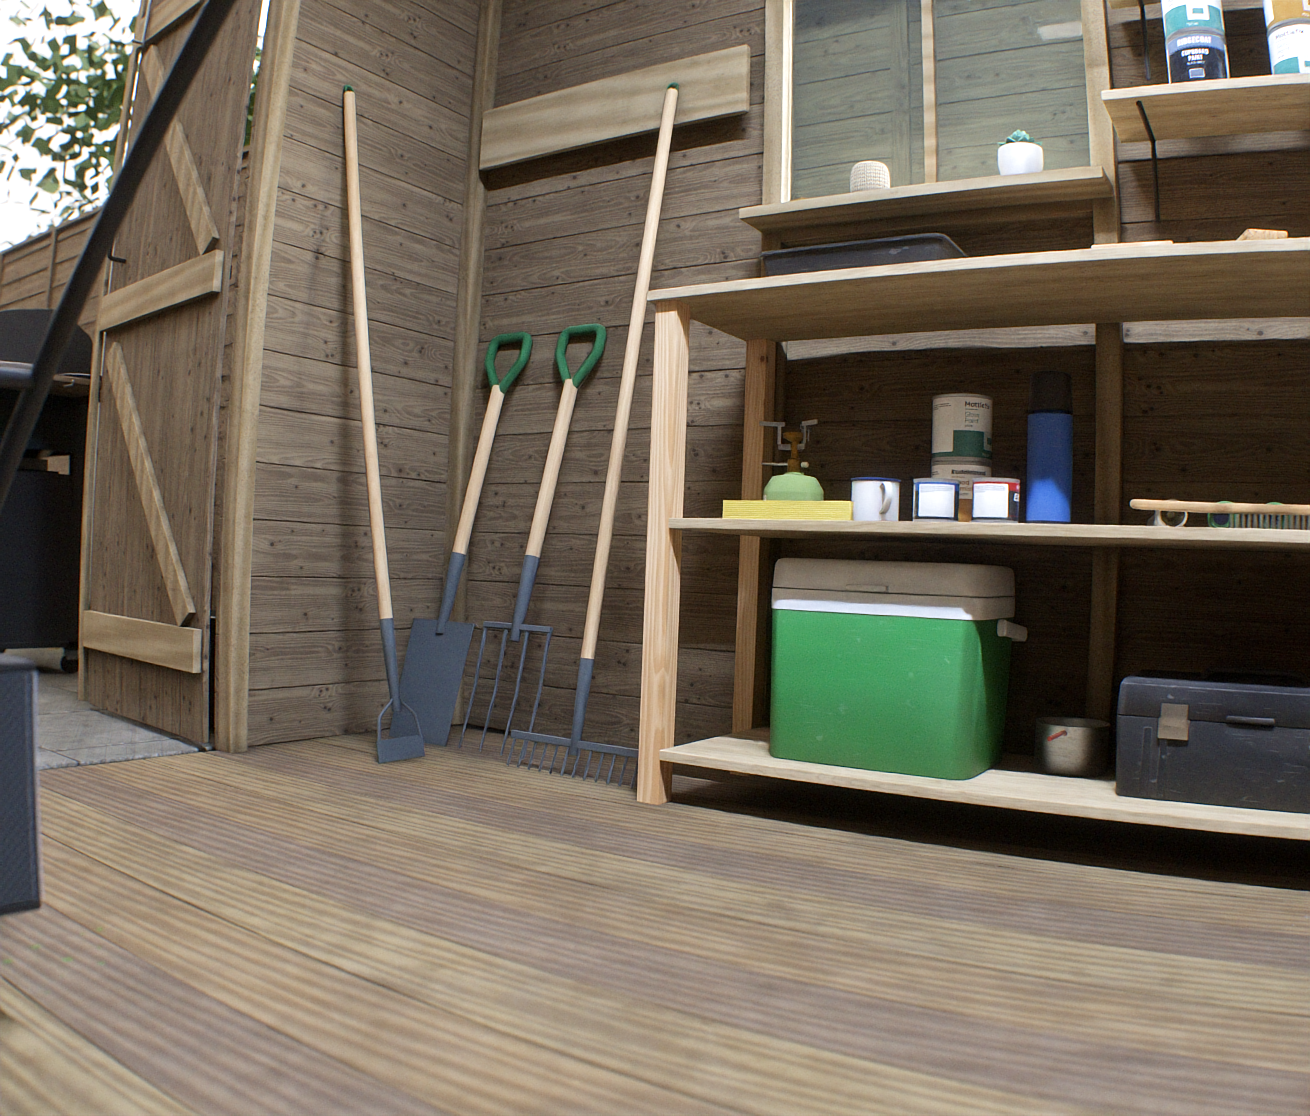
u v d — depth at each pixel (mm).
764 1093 803
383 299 2459
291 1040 847
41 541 3059
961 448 1807
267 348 2188
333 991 964
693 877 1417
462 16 2614
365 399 2215
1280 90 1476
